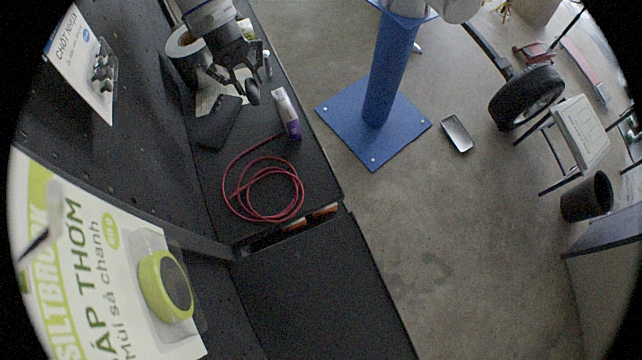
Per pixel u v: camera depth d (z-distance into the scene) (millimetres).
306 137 685
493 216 1588
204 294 420
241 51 521
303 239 624
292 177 653
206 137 673
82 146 217
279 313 583
